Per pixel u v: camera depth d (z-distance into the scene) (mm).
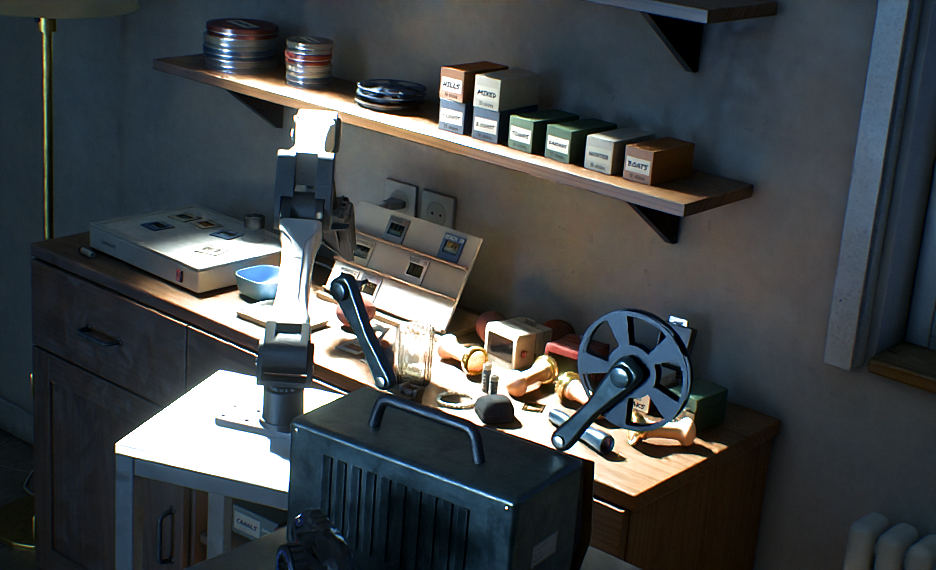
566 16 2730
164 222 3176
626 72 2670
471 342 2813
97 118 3679
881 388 2467
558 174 2522
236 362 2789
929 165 2435
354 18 3067
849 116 2413
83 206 3784
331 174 2431
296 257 2374
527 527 1569
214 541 2586
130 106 3588
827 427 2545
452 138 2674
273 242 3112
